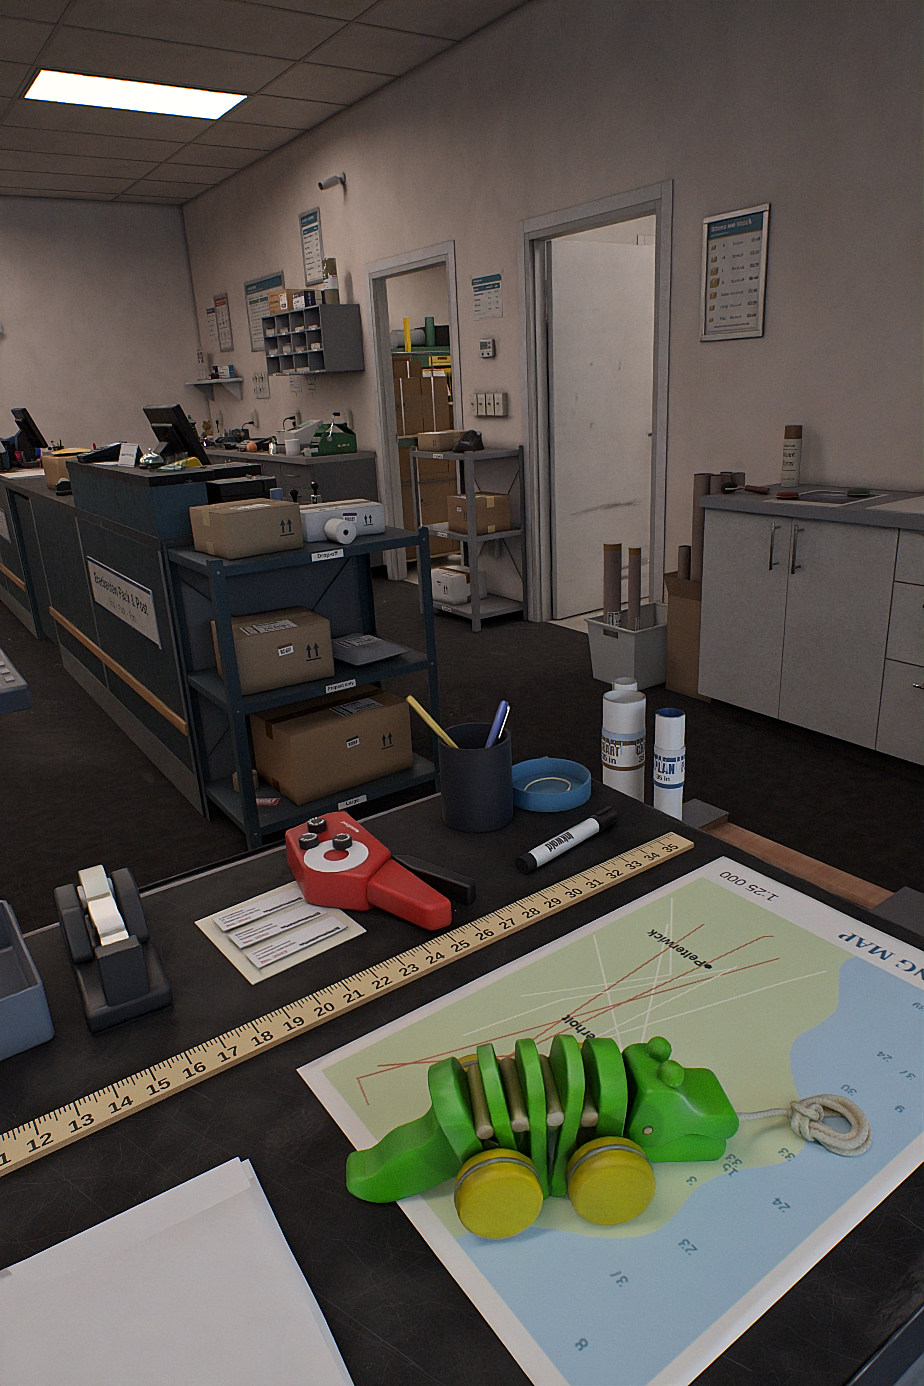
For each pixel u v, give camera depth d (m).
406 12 4.223
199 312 8.495
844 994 0.672
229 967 0.742
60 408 8.109
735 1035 0.637
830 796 2.941
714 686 3.558
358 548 2.619
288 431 6.581
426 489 6.667
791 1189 0.516
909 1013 0.649
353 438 6.282
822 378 3.382
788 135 3.278
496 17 4.338
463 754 0.912
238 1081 0.619
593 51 3.930
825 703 3.146
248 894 0.848
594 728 3.607
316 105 5.544
